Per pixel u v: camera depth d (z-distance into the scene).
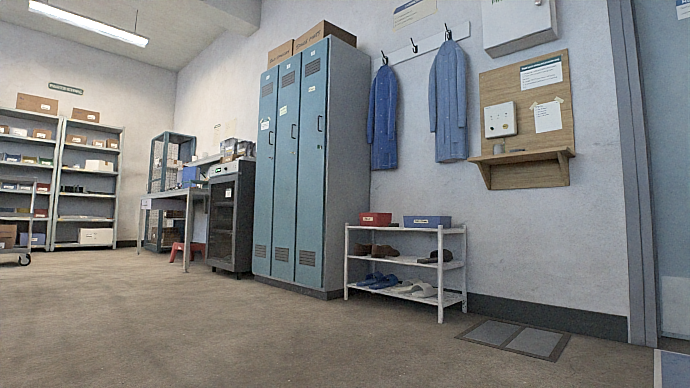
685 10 1.425
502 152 1.681
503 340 1.390
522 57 1.763
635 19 1.550
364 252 2.096
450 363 1.173
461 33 2.013
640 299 1.331
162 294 2.134
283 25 3.519
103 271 2.925
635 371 1.081
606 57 1.490
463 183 1.948
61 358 1.112
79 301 1.876
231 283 2.570
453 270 1.946
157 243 4.509
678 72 1.435
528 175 1.683
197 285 2.457
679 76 1.432
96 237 4.650
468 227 1.904
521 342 1.365
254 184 2.856
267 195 2.596
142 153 5.499
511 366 1.145
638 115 1.389
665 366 1.102
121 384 0.961
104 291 2.154
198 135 4.973
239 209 2.741
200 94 5.066
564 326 1.515
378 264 2.346
